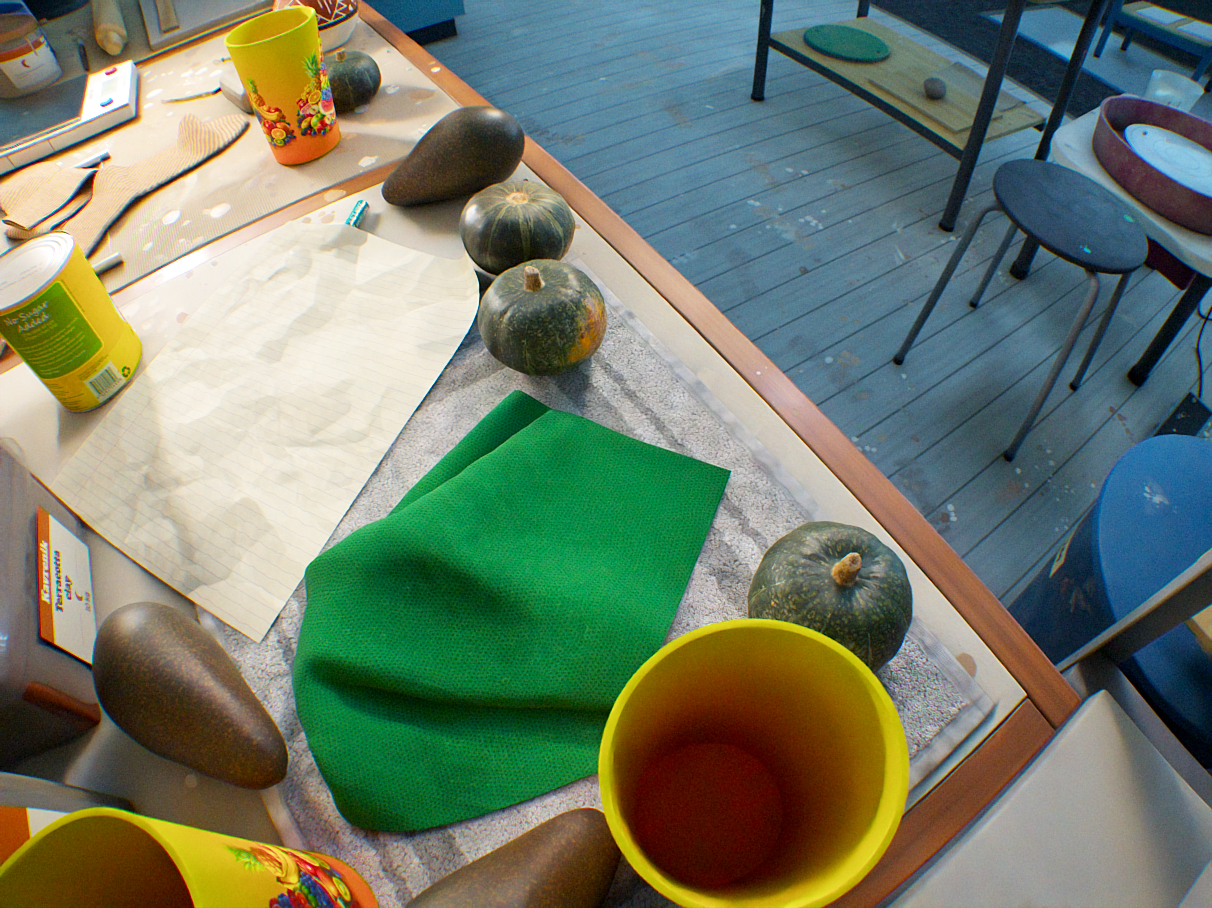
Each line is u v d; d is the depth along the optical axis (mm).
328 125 554
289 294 459
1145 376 1337
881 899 246
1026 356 1408
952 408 1325
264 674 301
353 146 575
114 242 517
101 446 386
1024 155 1921
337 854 255
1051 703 290
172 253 499
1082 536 728
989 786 270
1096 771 445
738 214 1682
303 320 444
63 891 160
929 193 1758
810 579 276
